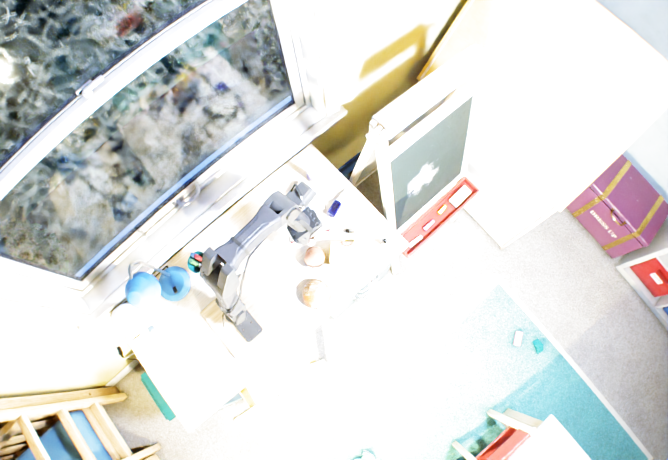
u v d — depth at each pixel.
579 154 1.287
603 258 2.019
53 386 1.453
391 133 1.007
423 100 1.012
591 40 1.107
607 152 1.214
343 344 1.985
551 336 1.921
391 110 0.998
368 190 2.210
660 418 1.729
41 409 1.282
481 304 1.993
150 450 1.757
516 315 1.964
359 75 1.370
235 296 1.083
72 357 1.407
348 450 1.827
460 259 2.072
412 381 1.907
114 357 1.725
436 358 1.932
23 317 0.970
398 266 1.995
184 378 1.272
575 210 2.025
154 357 1.297
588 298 1.963
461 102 1.210
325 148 1.666
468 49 1.055
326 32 1.030
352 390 1.917
